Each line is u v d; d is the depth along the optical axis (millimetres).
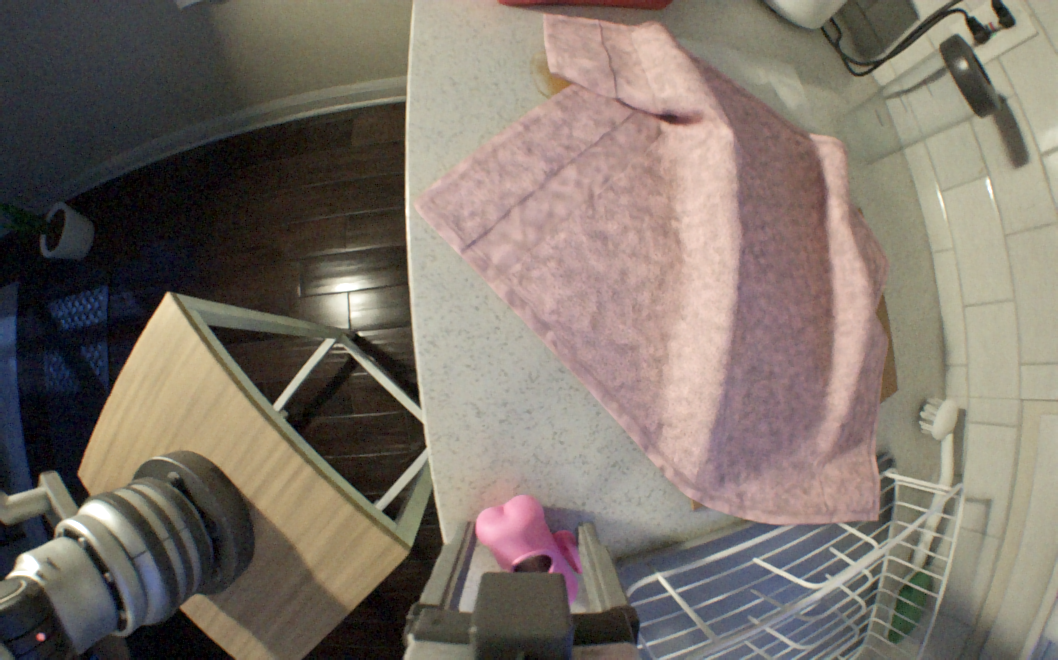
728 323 233
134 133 804
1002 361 248
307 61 866
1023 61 136
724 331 234
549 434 252
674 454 254
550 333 253
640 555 250
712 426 239
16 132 394
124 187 948
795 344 282
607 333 259
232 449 335
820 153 293
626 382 259
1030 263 202
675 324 261
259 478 338
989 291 264
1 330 708
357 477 1054
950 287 324
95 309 889
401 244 1132
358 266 1106
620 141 273
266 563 327
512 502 222
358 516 354
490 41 269
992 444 253
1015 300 227
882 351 296
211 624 297
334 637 974
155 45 536
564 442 253
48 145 560
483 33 269
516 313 255
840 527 287
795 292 286
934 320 339
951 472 273
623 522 255
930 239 346
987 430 264
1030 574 146
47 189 740
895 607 295
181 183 1006
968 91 161
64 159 677
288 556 334
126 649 441
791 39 334
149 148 911
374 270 1113
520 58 271
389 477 1071
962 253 299
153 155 957
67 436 804
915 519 315
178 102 789
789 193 298
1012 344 234
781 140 303
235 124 1012
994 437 252
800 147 306
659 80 255
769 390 274
